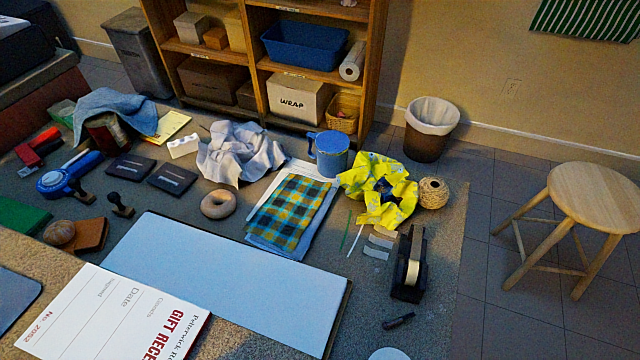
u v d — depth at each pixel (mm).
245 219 823
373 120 2259
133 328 354
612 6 1329
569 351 1314
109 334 350
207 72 2105
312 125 2079
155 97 2462
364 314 669
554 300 1446
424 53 1828
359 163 884
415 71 1920
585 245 1620
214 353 345
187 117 1074
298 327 633
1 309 374
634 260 1565
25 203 864
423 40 1781
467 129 2050
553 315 1405
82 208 851
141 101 1117
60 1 2550
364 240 780
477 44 1699
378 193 772
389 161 908
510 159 2004
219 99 2222
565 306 1429
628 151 1804
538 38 1583
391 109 2146
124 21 2116
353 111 2178
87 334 351
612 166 1883
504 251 1603
